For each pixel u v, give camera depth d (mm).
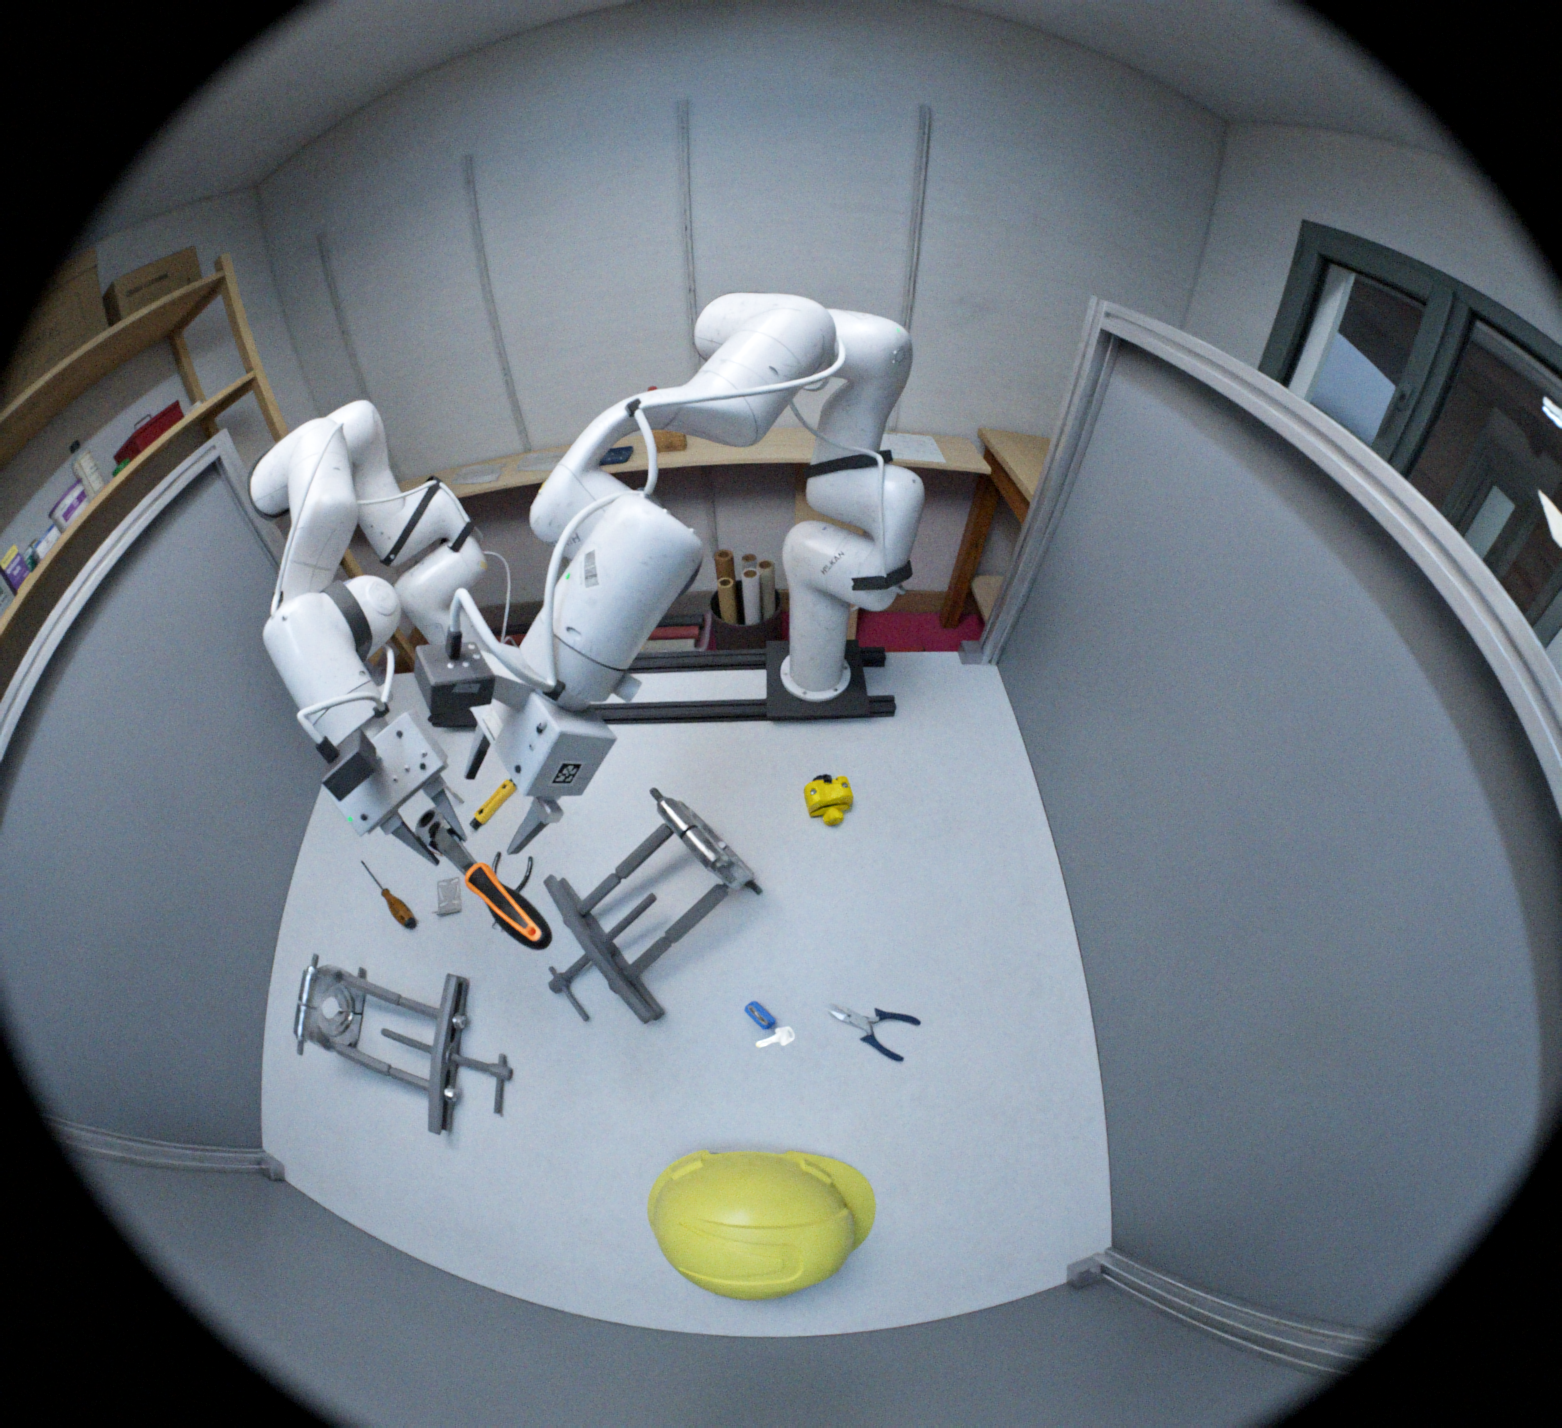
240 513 462
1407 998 120
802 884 701
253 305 518
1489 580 78
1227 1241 155
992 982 607
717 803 778
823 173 785
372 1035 473
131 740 253
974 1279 318
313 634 268
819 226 922
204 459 326
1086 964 603
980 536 1698
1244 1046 278
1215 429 336
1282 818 300
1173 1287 163
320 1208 217
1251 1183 179
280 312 653
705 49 425
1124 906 535
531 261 894
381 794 313
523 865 692
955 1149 458
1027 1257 330
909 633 2070
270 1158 230
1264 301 643
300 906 573
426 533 588
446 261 806
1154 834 492
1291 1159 153
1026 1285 296
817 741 854
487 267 868
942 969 622
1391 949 152
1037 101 506
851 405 510
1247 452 303
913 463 1315
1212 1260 153
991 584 1897
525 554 1790
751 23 360
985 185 776
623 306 1076
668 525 282
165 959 235
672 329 1159
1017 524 1778
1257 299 664
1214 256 729
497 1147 414
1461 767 119
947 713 896
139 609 262
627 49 383
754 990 604
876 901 686
